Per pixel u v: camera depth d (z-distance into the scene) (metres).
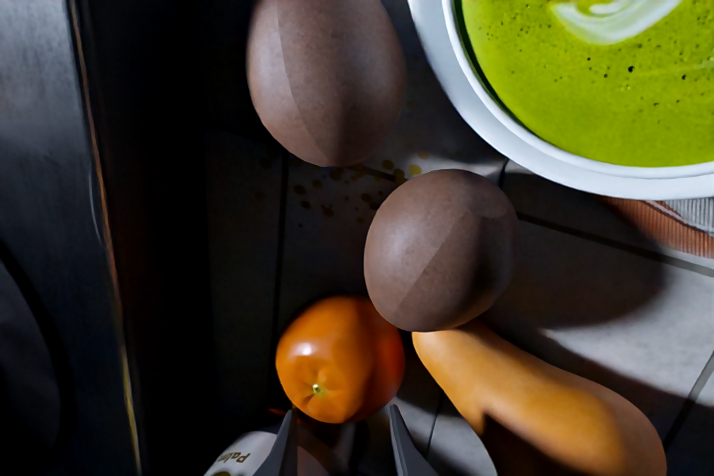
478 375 0.272
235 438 0.340
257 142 0.307
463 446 0.346
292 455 0.242
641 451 0.247
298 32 0.212
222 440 0.436
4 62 0.225
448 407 0.337
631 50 0.163
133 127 0.249
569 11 0.164
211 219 0.344
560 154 0.180
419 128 0.269
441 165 0.273
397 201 0.240
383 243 0.239
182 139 0.280
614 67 0.166
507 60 0.176
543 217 0.265
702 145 0.166
